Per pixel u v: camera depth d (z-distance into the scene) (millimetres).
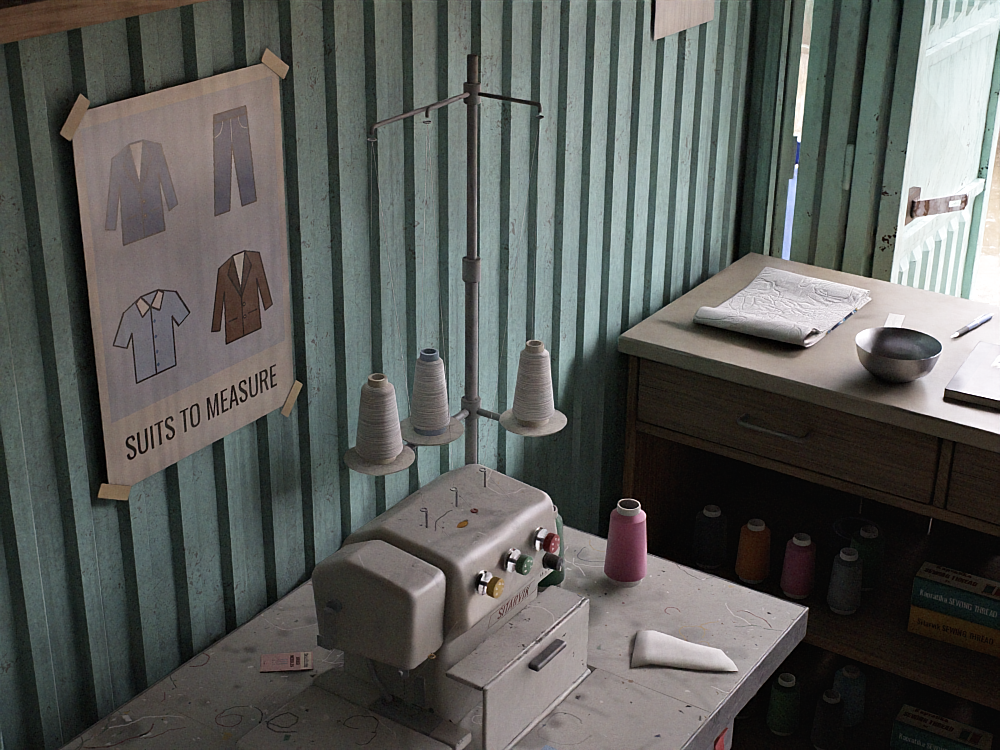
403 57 1896
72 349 1537
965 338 2474
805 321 2509
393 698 1629
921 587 2473
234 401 1764
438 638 1581
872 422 2277
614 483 2709
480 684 1572
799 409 2340
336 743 1565
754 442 2407
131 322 1593
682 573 1972
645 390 2492
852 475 2327
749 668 1782
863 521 2748
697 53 2582
